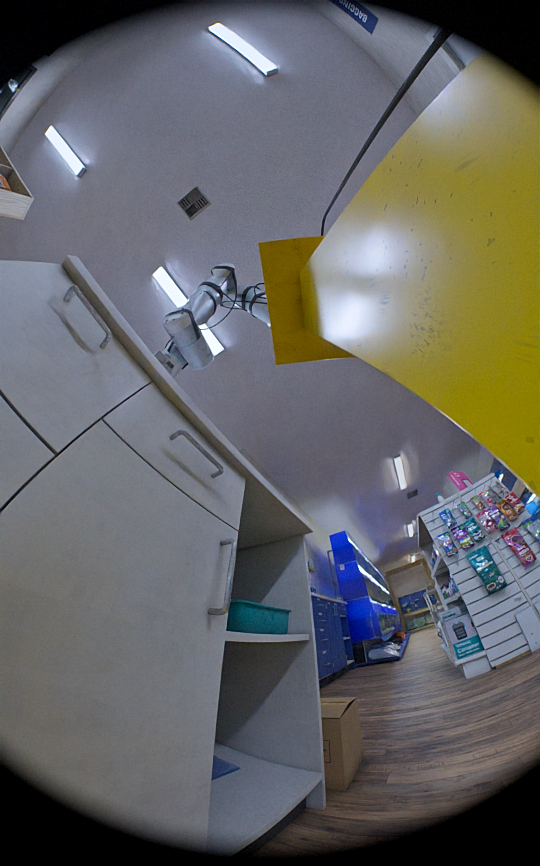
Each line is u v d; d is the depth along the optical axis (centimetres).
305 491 344.9
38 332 17.6
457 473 142.4
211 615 23.0
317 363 219.3
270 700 29.2
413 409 248.3
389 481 334.0
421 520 140.7
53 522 13.3
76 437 19.9
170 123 68.0
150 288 170.1
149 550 21.7
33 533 11.0
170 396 40.8
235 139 87.2
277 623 38.3
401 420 259.1
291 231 143.3
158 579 20.3
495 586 61.5
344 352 34.3
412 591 508.3
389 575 589.7
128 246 141.6
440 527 116.1
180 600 20.9
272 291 28.8
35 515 11.9
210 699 13.3
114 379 29.1
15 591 7.0
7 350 13.1
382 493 354.2
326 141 86.4
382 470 316.5
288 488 340.1
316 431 271.7
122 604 14.8
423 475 328.3
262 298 63.9
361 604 204.1
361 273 8.6
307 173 108.6
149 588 18.6
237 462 51.2
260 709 27.5
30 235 103.8
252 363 220.9
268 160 101.7
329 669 105.1
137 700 8.4
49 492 14.2
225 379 231.8
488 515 92.4
